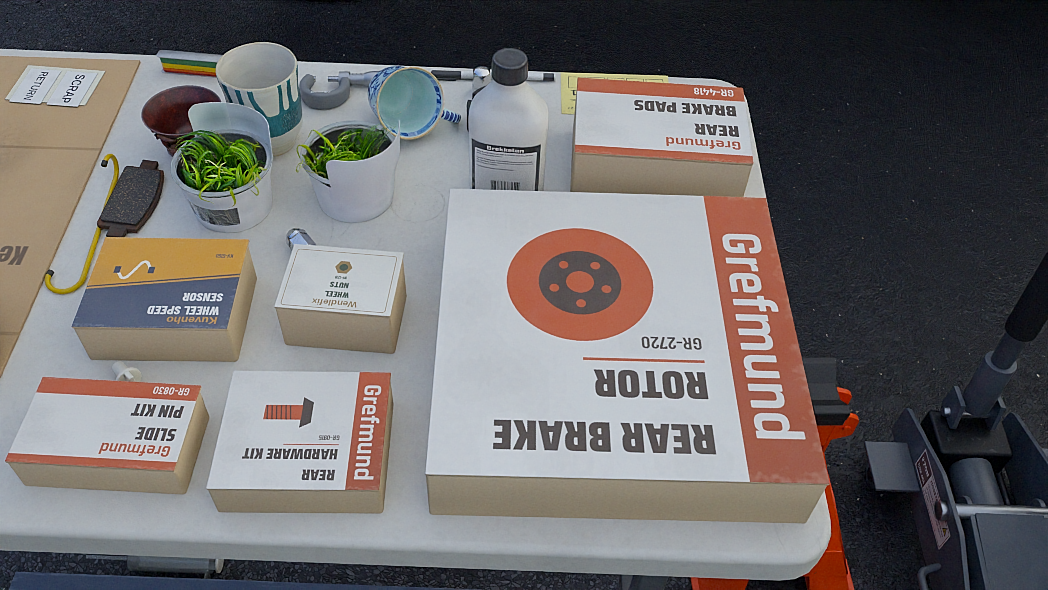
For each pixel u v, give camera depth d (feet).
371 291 2.699
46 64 3.592
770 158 7.052
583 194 2.936
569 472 2.306
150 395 2.512
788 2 8.402
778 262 2.777
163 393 2.518
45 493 2.461
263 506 2.415
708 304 2.665
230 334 2.662
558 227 2.841
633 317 2.626
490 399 2.436
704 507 2.408
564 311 2.632
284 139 3.246
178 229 3.080
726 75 7.689
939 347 5.949
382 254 2.792
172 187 3.204
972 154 7.153
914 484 5.028
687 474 2.313
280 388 2.539
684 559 2.416
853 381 5.759
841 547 4.707
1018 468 5.143
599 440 2.367
